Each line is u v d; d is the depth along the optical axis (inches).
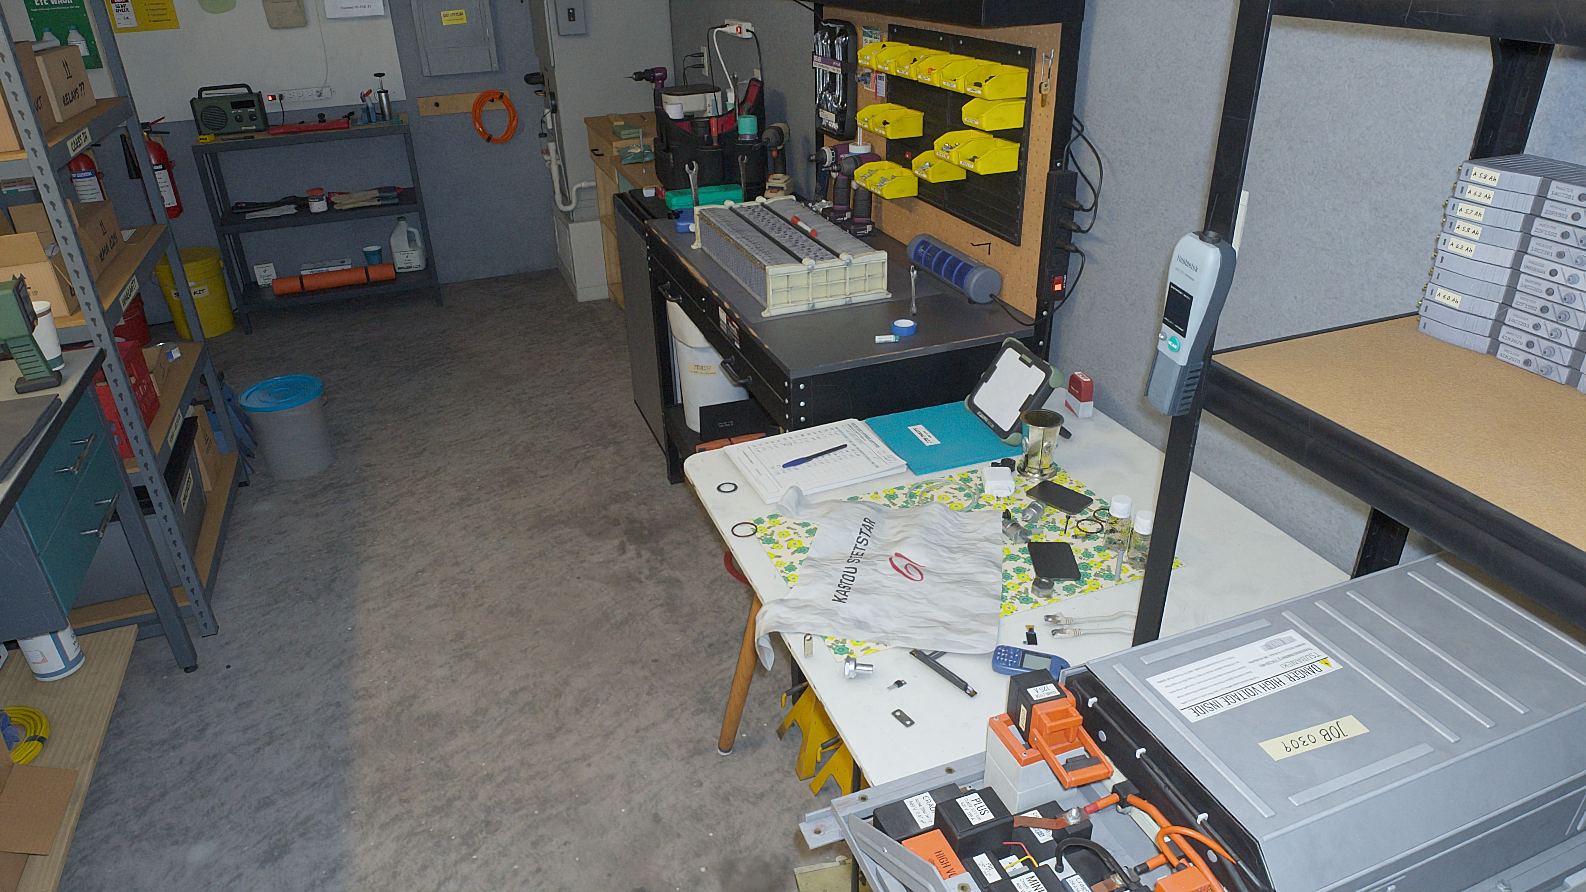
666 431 127.30
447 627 105.27
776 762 87.08
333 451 142.14
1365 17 31.97
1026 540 62.34
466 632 104.44
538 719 92.60
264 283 191.91
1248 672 40.98
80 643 92.64
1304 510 62.46
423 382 163.21
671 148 128.11
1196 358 41.31
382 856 78.97
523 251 212.41
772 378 80.84
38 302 81.06
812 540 64.22
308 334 184.77
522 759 88.12
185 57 175.10
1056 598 58.02
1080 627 55.66
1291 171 58.50
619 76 181.58
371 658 100.99
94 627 100.10
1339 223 56.04
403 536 121.48
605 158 167.61
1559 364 39.17
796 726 90.95
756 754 87.99
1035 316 82.02
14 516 66.65
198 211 187.05
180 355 120.55
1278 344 43.62
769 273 84.53
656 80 177.30
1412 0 30.31
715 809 82.58
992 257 88.30
